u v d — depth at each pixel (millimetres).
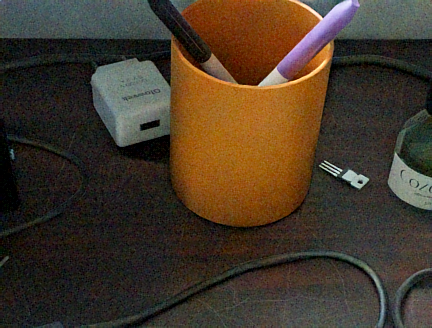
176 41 444
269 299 461
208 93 432
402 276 476
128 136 525
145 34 636
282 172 467
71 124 546
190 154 469
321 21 439
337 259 482
